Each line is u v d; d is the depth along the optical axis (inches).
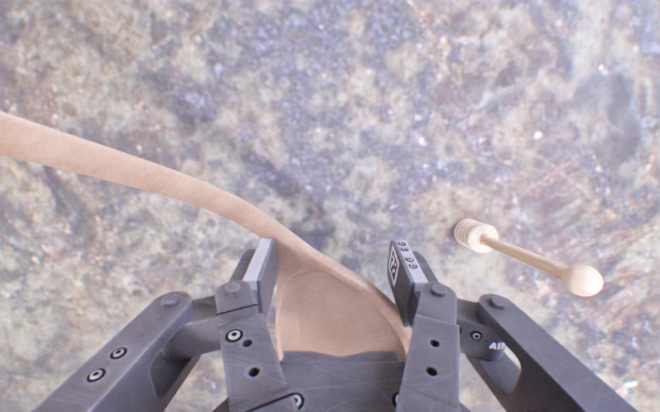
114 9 7.90
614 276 8.91
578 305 9.05
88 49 8.05
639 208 8.61
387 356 3.16
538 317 9.11
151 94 8.21
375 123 8.30
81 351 9.35
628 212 8.63
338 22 7.93
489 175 8.49
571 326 9.15
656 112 8.22
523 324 3.56
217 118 8.30
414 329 3.15
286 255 5.82
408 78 8.12
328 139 8.37
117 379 2.73
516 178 8.50
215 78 8.15
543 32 7.94
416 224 8.71
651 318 9.10
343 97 8.20
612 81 8.11
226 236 8.79
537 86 8.14
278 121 8.30
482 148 8.39
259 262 4.72
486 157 8.42
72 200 8.65
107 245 8.84
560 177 8.49
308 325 6.27
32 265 8.94
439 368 2.71
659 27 7.91
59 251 8.88
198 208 8.67
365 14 7.89
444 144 8.37
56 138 3.28
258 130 8.34
